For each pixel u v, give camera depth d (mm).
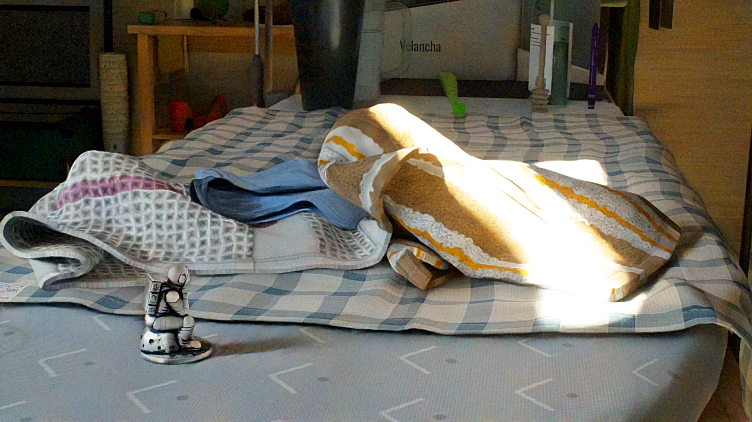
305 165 829
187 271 455
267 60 1588
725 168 3033
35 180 2854
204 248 578
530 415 405
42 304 527
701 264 587
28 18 3201
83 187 606
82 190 606
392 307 515
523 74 1396
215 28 2745
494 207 585
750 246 2797
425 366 452
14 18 3206
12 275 555
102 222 600
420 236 576
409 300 529
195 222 586
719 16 2947
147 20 2775
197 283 555
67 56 3201
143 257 574
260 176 816
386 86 1423
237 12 3135
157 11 2869
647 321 495
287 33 2721
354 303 515
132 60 3212
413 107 1261
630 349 476
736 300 537
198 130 1028
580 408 412
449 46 1399
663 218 619
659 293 518
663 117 3027
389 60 1415
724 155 3026
